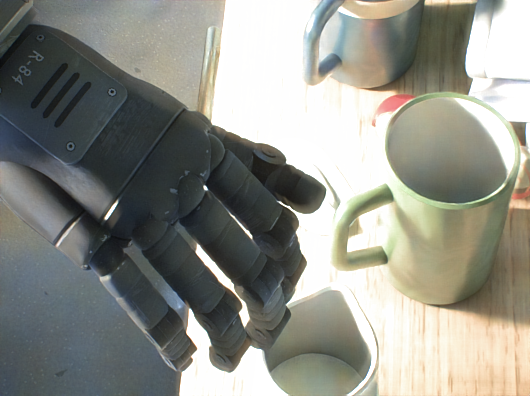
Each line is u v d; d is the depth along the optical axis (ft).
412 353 2.748
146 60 7.215
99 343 6.235
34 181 1.569
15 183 1.574
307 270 2.859
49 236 1.570
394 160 2.778
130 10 7.419
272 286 1.635
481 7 2.964
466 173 2.851
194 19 7.386
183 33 7.327
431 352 2.750
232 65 3.180
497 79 3.038
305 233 2.912
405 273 2.759
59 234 1.559
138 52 7.246
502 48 2.937
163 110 1.605
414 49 3.134
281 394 2.343
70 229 1.554
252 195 1.636
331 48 3.077
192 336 2.765
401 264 2.747
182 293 1.595
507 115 3.015
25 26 1.583
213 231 1.595
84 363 6.175
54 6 7.429
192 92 7.093
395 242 2.717
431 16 3.276
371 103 3.119
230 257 1.608
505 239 2.909
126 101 1.599
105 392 6.093
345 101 3.122
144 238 1.562
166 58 7.224
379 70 3.093
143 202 1.556
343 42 3.040
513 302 2.820
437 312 2.804
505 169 2.713
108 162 1.564
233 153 1.634
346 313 2.495
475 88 3.042
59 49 1.603
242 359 2.736
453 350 2.753
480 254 2.703
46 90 1.576
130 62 7.206
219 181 1.622
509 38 2.937
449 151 2.827
